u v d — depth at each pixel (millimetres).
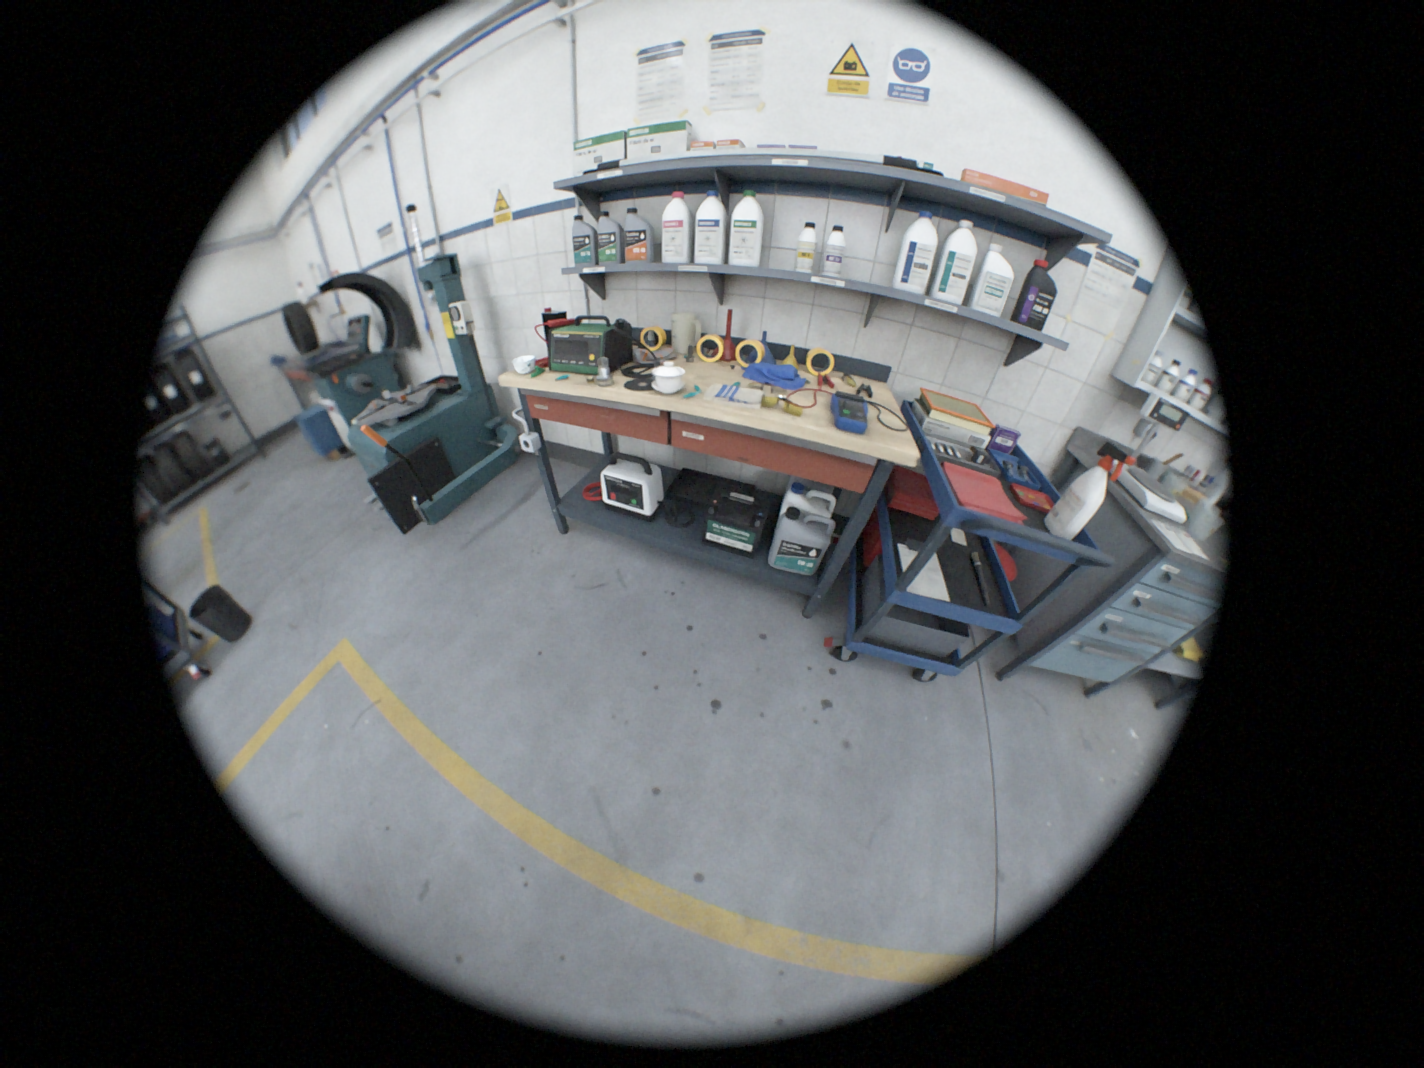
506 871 598
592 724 989
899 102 572
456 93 882
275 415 2711
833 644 1124
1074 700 867
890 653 968
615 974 419
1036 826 565
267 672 867
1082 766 657
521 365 1076
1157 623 552
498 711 985
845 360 1181
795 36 534
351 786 665
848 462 850
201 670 697
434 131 1035
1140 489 585
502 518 1788
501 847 649
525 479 2092
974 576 866
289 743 692
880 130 654
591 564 1556
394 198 1365
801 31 517
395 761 775
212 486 1972
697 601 1410
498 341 1823
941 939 403
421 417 1517
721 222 934
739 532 1279
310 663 962
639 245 1078
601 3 559
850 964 409
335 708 854
